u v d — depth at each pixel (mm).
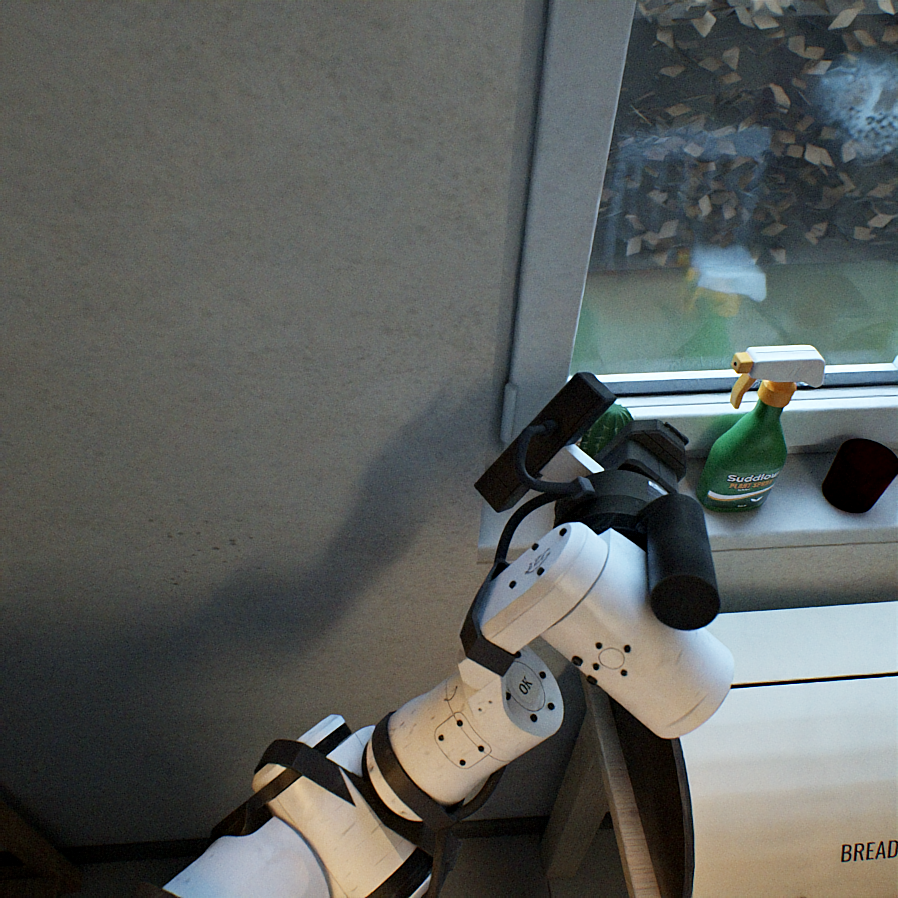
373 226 553
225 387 654
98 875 1489
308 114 492
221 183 522
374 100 488
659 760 792
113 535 790
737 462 821
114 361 627
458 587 900
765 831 742
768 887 758
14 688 1009
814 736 765
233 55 464
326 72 474
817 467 933
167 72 468
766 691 790
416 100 490
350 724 1150
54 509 755
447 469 748
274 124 495
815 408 863
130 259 560
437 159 519
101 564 825
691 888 746
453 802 501
